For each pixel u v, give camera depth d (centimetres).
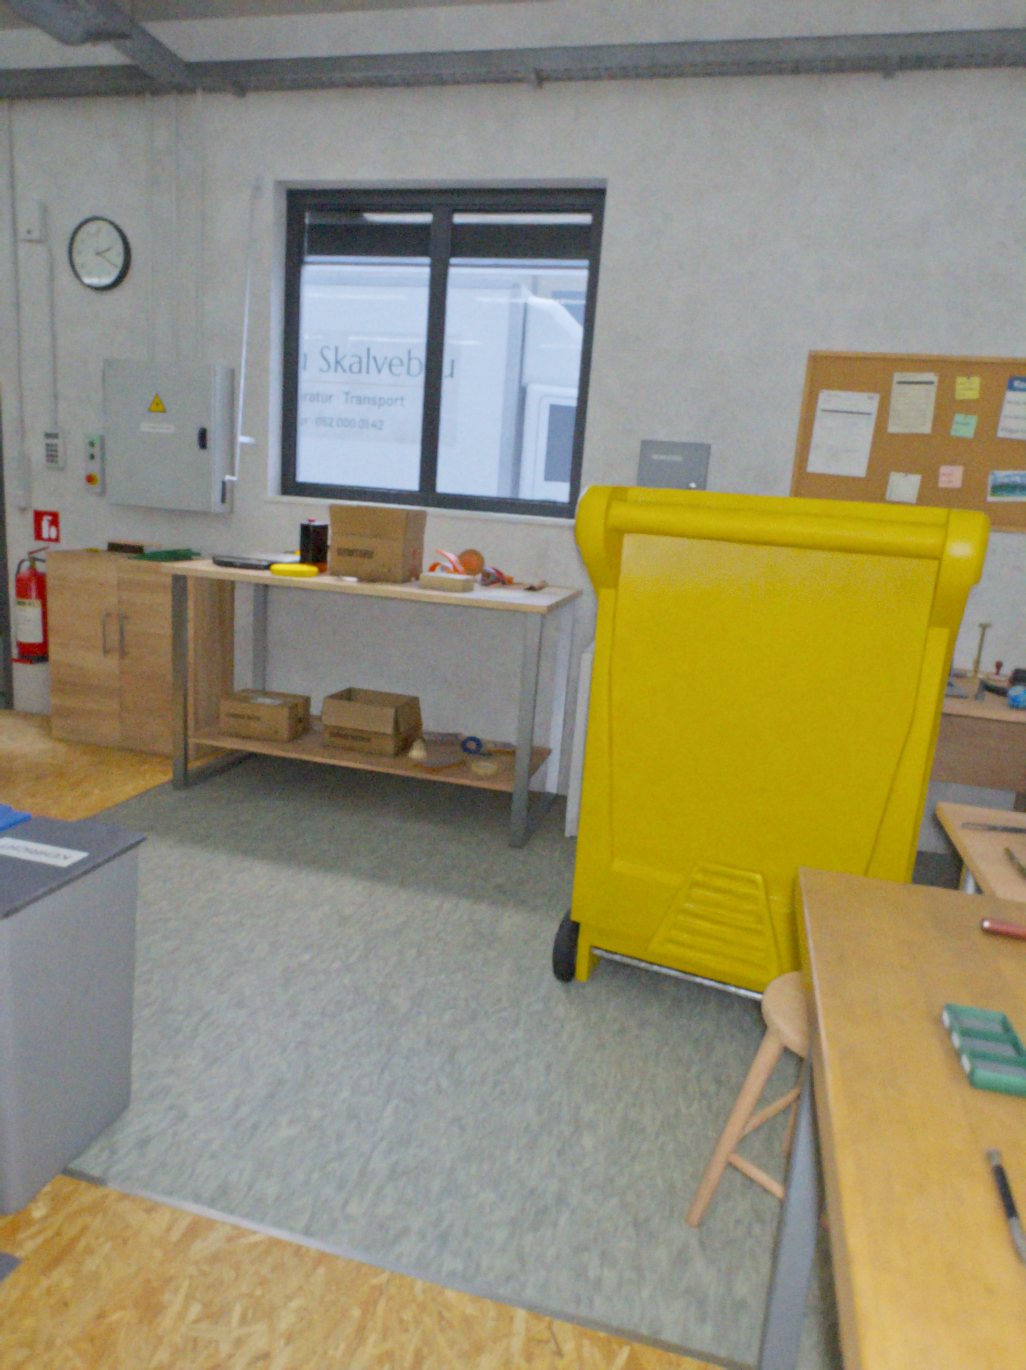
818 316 332.5
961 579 170.8
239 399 381.4
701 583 204.9
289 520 400.6
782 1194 150.5
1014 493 326.0
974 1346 47.1
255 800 357.9
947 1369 45.7
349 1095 190.7
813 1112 108.3
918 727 189.7
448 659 394.0
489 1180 170.2
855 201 322.6
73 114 390.6
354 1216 159.5
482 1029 217.6
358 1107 187.3
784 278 333.0
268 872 294.3
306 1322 138.8
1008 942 93.6
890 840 196.2
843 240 325.9
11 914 142.2
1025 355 318.3
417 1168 171.8
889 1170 59.4
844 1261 53.7
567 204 357.6
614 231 344.6
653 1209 166.2
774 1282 114.5
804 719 201.0
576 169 343.9
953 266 318.8
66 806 336.9
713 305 340.7
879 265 324.5
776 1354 115.7
